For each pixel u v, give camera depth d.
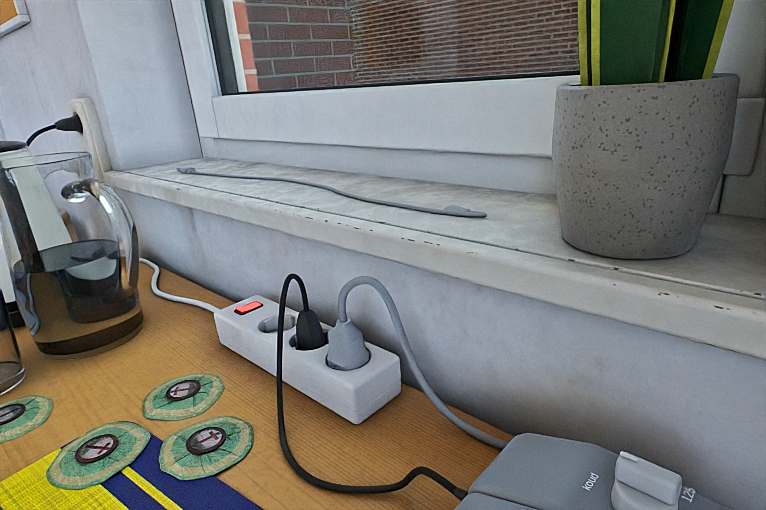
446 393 0.440
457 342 0.411
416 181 0.573
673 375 0.294
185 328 0.579
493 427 0.380
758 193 0.360
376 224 0.422
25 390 0.481
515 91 0.444
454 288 0.394
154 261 0.865
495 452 0.356
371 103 0.569
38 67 0.979
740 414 0.275
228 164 0.810
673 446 0.308
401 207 0.467
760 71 0.323
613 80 0.294
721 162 0.281
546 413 0.369
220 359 0.507
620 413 0.327
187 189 0.638
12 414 0.435
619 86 0.268
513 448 0.260
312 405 0.423
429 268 0.376
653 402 0.308
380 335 0.481
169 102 0.872
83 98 0.827
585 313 0.321
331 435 0.386
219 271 0.691
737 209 0.372
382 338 0.480
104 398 0.457
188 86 0.891
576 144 0.295
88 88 0.823
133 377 0.487
